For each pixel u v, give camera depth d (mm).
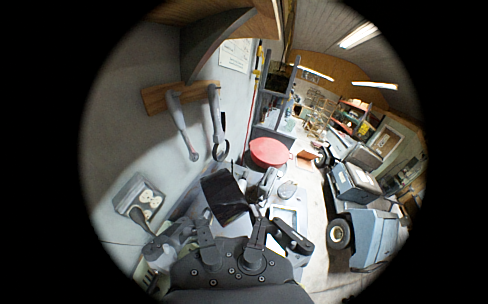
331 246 649
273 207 386
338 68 2828
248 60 396
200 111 274
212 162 440
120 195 69
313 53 2908
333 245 630
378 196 699
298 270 183
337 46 1580
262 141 832
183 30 68
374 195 735
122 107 61
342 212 806
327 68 3142
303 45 2541
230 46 228
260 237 57
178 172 260
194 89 196
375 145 1899
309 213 1148
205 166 420
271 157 685
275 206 378
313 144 2649
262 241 53
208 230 59
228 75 322
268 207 398
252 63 459
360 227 451
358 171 952
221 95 344
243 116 697
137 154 117
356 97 3263
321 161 1785
